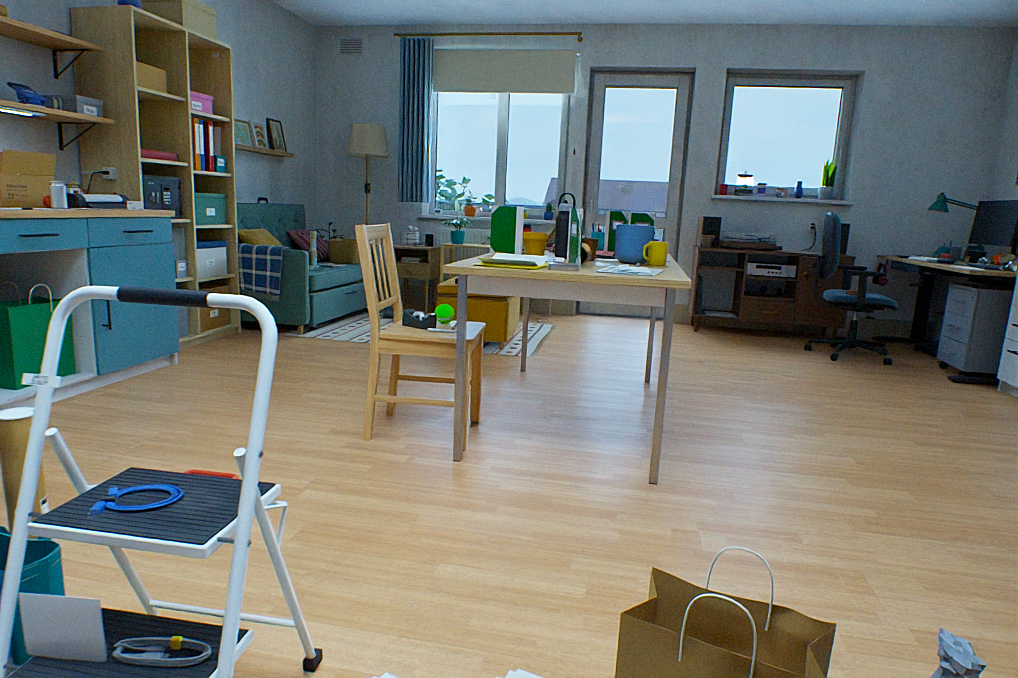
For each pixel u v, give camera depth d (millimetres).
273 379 3459
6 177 2877
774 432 2966
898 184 5341
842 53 5237
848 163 5502
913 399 3644
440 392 3364
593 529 1979
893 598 1670
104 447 2425
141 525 992
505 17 5502
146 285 3361
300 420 2836
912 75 5169
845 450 2767
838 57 5248
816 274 4742
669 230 5893
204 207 4171
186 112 3883
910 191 5334
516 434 2788
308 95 6022
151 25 3691
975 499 2311
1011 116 4961
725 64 5420
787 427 3046
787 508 2180
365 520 1969
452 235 5712
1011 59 5010
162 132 3938
